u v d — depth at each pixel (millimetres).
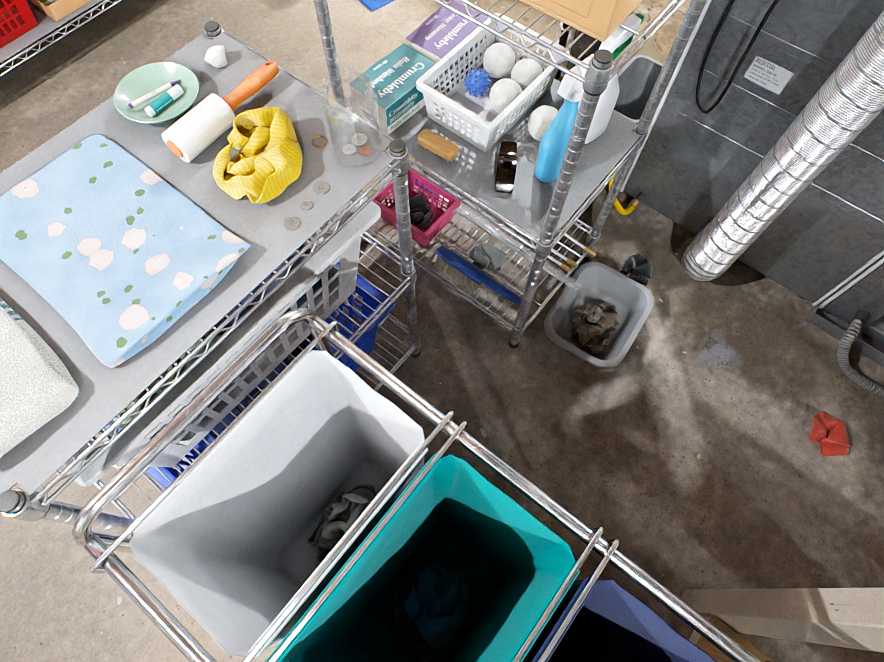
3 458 677
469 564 1245
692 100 1459
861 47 1017
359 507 1180
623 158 1259
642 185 1779
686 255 1596
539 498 697
